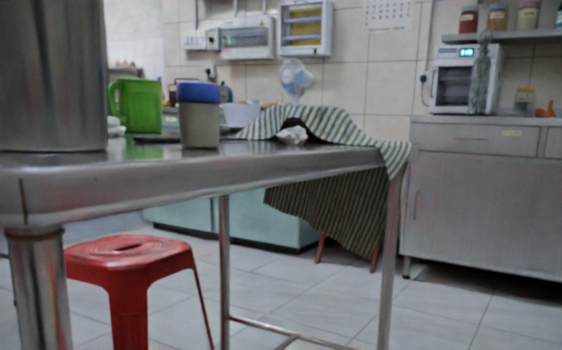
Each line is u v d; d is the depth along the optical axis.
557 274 2.039
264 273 2.375
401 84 2.623
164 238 1.264
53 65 0.336
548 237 2.031
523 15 2.144
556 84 2.266
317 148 0.619
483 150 2.052
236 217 2.813
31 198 0.260
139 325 1.046
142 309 1.048
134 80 0.853
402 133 2.673
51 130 0.345
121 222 3.379
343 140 0.796
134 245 1.203
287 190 1.220
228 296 1.341
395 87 2.642
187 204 2.985
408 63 2.583
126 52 7.531
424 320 1.881
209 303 1.956
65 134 0.352
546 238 2.035
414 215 2.238
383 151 0.785
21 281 0.298
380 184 1.102
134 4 7.253
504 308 2.052
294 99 2.717
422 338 1.718
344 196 1.146
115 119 0.672
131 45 7.449
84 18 0.349
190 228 3.096
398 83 2.630
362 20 2.657
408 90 2.611
